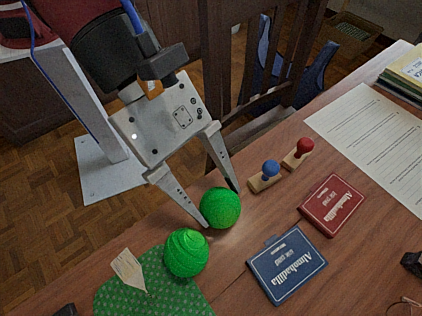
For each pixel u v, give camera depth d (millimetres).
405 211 357
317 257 310
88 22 187
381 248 329
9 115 1153
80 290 305
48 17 192
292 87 789
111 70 205
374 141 427
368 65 544
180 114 259
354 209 344
